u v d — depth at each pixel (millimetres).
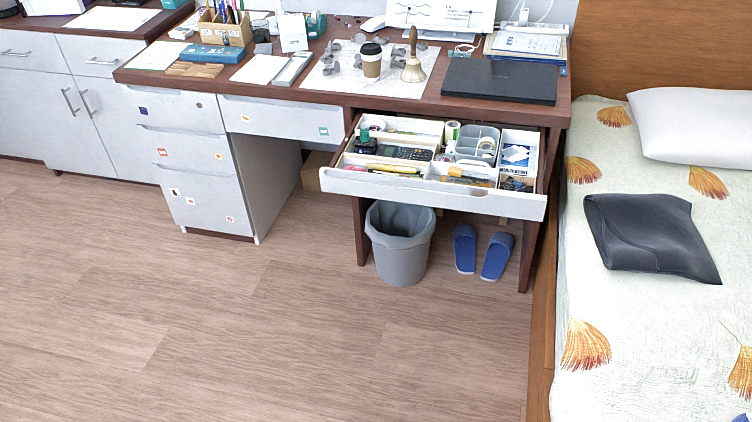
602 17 1784
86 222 2330
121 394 1694
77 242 2235
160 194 2460
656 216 1367
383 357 1763
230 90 1671
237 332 1860
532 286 1969
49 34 2009
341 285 2006
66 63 2081
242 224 2087
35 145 2451
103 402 1676
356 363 1750
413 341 1806
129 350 1819
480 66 1642
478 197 1322
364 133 1495
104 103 2169
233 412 1635
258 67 1723
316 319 1890
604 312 1199
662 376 1074
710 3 1677
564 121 1453
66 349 1831
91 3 2158
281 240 2201
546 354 1371
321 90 1603
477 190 1327
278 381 1710
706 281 1253
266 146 2117
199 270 2089
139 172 2390
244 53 1793
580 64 1905
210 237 2230
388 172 1446
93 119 2245
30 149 2542
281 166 2288
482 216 2269
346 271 2058
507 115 1485
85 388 1715
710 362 1095
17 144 2542
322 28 1914
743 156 1512
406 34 1862
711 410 1017
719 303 1208
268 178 2177
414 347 1788
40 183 2557
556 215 1769
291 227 2260
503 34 1795
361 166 1498
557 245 1727
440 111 1530
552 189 1871
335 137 1694
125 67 1766
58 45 2033
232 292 1999
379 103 1564
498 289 1964
